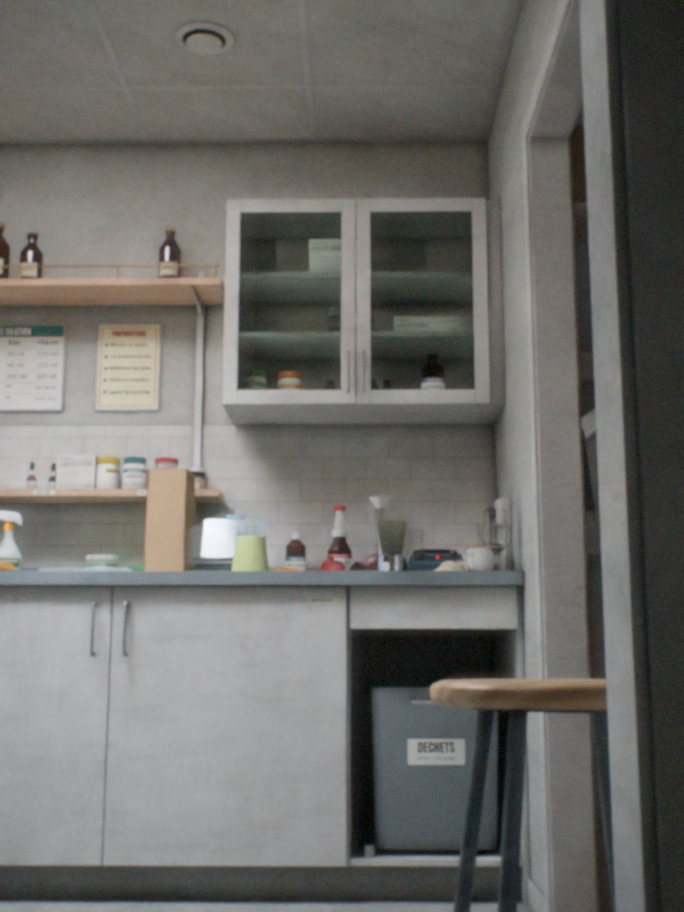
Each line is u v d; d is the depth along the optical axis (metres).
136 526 3.853
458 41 3.447
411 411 3.704
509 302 3.509
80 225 4.065
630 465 0.942
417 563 3.365
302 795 3.114
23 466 3.896
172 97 3.789
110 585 3.223
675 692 0.899
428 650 3.775
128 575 3.205
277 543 3.835
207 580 3.199
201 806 3.113
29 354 3.970
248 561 3.240
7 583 3.205
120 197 4.082
